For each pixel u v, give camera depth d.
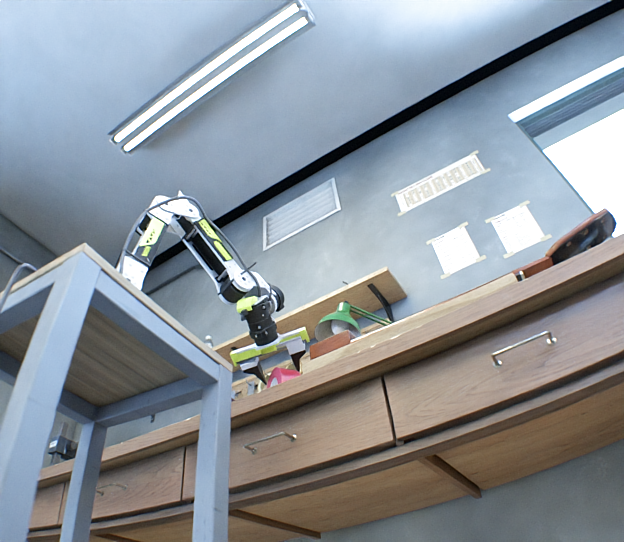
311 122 2.414
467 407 0.688
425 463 0.819
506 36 2.122
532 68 2.121
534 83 2.045
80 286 0.504
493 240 1.652
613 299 0.649
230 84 2.221
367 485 0.932
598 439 0.918
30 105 2.165
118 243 2.908
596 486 0.991
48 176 2.489
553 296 0.701
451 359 0.756
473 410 0.680
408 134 2.368
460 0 1.987
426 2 1.990
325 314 1.761
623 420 0.855
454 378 0.731
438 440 0.703
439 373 0.753
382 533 1.232
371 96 2.330
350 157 2.546
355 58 2.175
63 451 1.575
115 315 0.569
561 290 0.691
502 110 2.060
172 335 0.639
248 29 1.955
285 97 2.298
